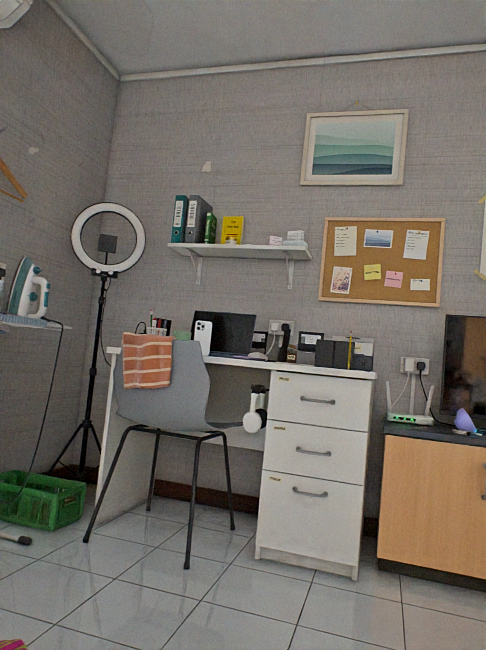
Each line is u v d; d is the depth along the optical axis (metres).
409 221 2.301
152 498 2.472
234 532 2.099
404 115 2.348
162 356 1.792
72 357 2.624
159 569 1.670
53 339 2.464
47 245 2.372
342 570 1.755
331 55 2.495
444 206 2.274
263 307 2.473
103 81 2.715
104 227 2.788
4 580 1.491
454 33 2.252
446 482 1.766
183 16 2.314
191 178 2.662
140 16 2.343
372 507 2.230
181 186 2.674
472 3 2.063
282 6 2.187
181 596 1.498
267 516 1.809
